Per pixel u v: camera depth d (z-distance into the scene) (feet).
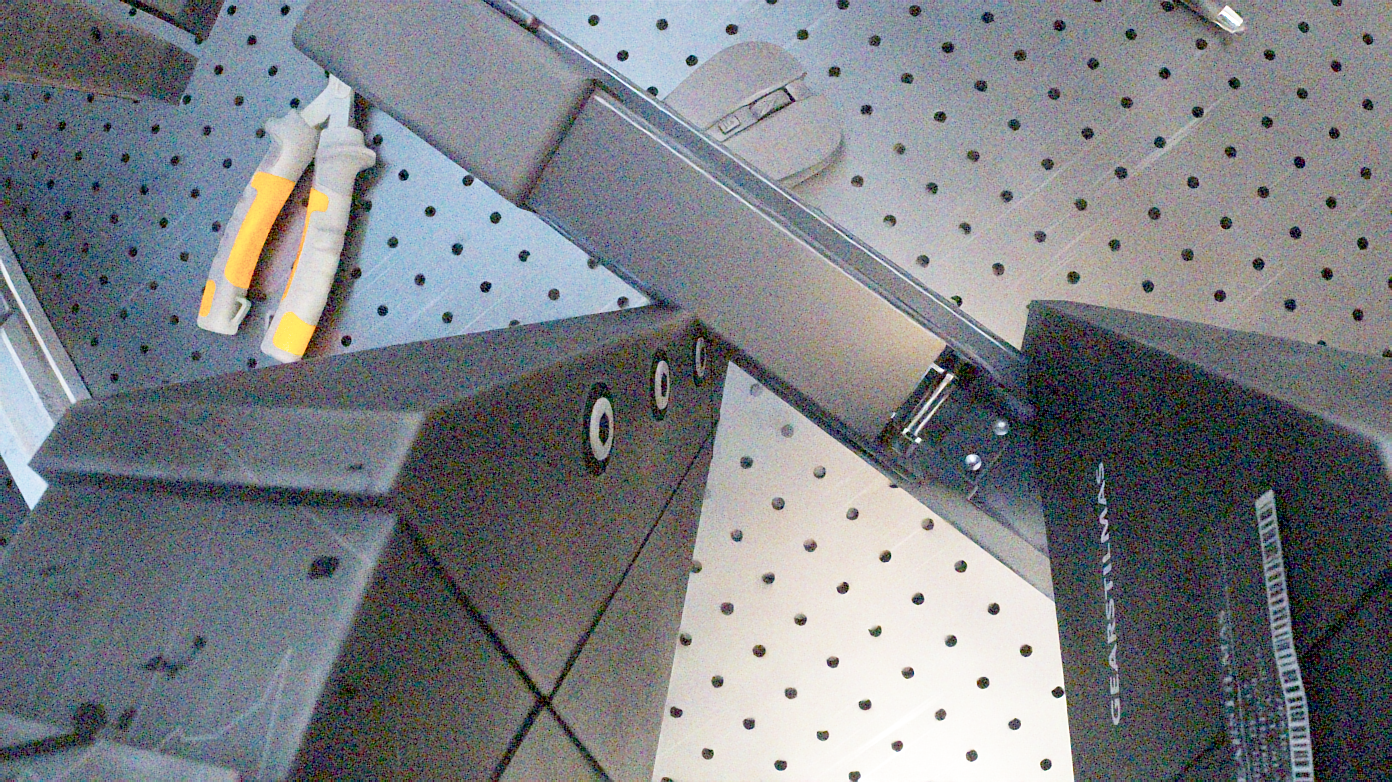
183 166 1.418
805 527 1.286
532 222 1.348
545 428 0.193
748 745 1.282
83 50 0.194
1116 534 0.247
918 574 1.266
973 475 0.383
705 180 0.347
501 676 0.176
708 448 0.390
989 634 1.252
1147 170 1.255
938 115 1.310
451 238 1.361
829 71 1.321
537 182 0.359
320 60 0.360
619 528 0.253
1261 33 1.244
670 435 0.315
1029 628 1.247
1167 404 0.206
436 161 1.369
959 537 1.263
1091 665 0.267
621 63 1.344
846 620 1.274
